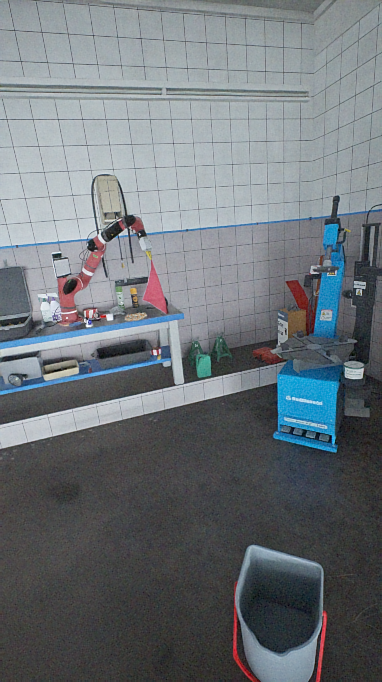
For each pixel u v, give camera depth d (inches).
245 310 150.14
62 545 69.87
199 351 140.24
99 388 124.12
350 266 130.44
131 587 60.05
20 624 55.88
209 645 50.51
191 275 138.01
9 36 100.43
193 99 119.12
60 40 104.35
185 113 120.76
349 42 113.05
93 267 115.89
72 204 117.67
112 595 59.01
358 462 85.26
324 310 111.90
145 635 52.58
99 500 81.11
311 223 147.85
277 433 97.91
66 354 131.25
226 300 145.94
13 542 71.76
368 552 62.14
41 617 56.62
